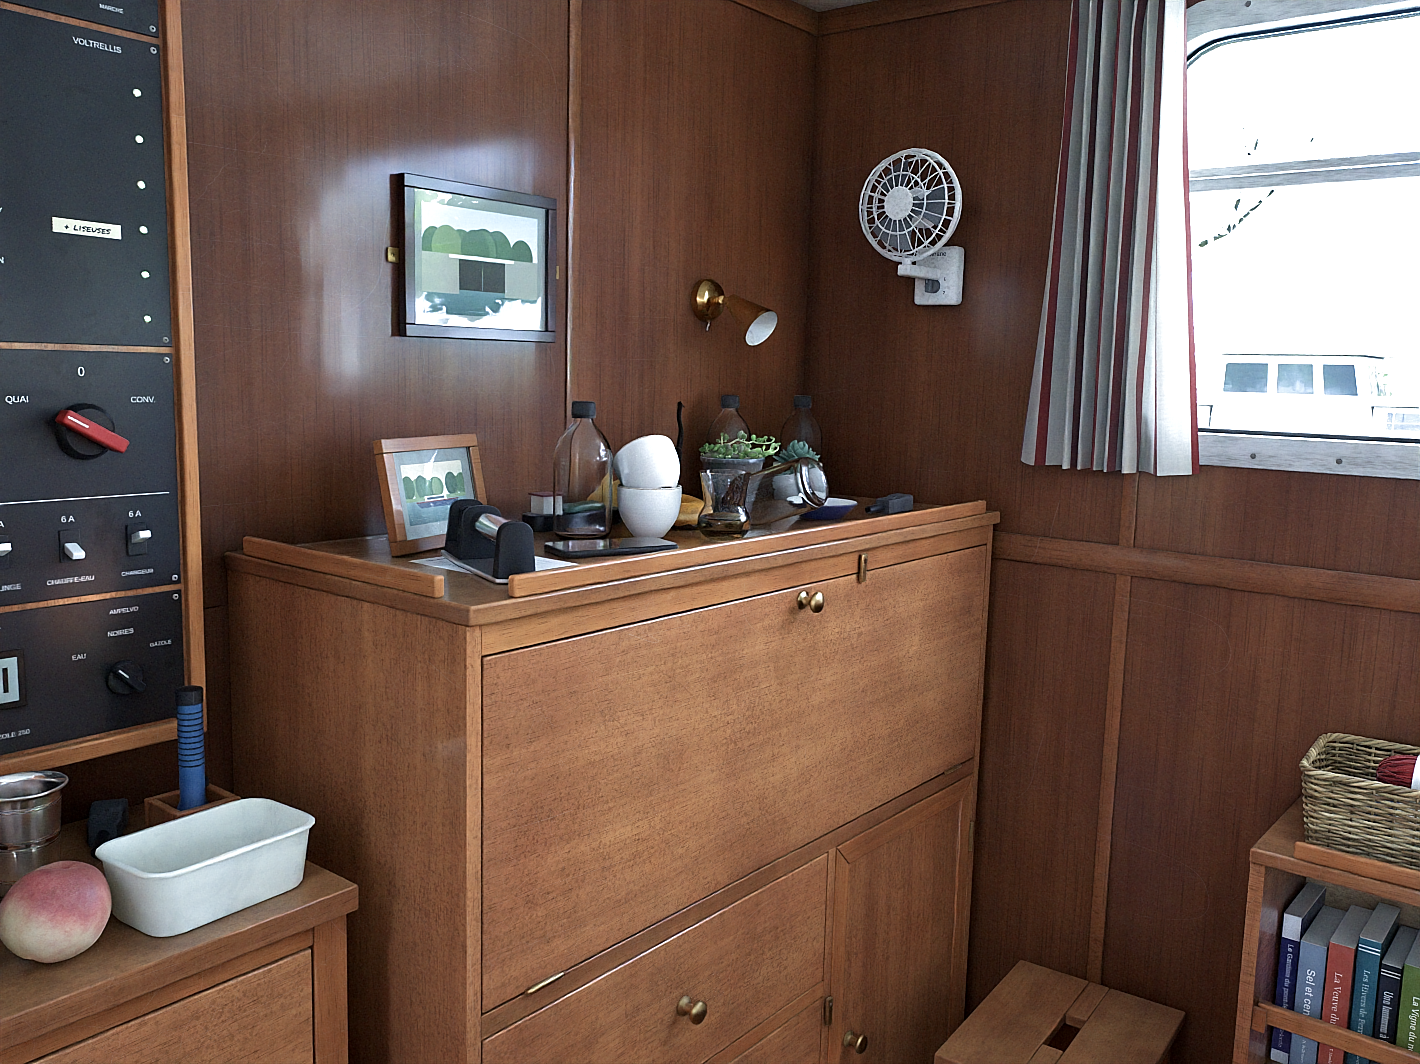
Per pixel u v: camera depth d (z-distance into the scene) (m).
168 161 1.190
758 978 1.551
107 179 1.146
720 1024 1.494
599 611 1.239
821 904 1.655
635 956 1.352
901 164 1.898
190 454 1.231
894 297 2.083
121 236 1.161
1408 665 1.640
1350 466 1.657
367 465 1.495
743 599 1.436
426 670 1.146
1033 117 1.897
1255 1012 1.560
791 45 2.079
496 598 1.131
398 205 1.484
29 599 1.132
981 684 1.983
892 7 2.028
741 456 1.768
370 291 1.471
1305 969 1.606
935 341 2.041
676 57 1.854
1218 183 1.766
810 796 1.602
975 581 1.922
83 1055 0.960
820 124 2.145
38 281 1.108
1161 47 1.724
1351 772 1.653
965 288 1.998
